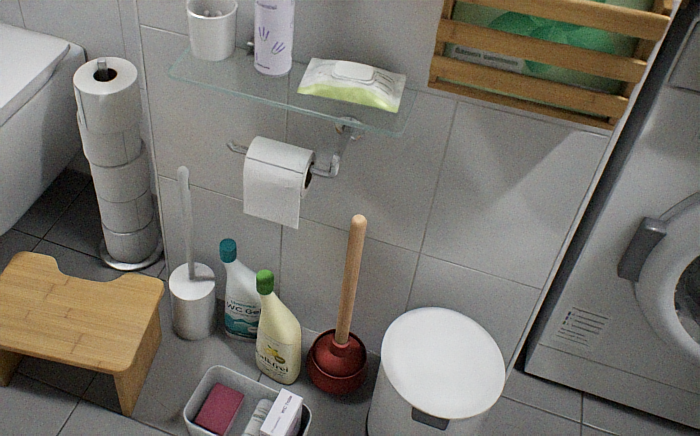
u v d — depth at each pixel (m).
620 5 0.759
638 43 0.772
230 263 1.288
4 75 1.326
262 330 1.280
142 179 1.422
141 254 1.542
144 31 1.102
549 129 0.945
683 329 1.098
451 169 1.049
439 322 1.141
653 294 1.070
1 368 1.296
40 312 1.246
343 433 1.282
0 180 1.336
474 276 1.172
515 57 0.829
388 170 1.096
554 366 1.329
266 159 1.033
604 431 1.300
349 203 1.173
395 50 0.956
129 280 1.305
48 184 1.583
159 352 1.398
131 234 1.491
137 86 1.284
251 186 1.061
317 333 1.440
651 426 1.310
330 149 1.113
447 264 1.178
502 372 1.091
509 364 1.280
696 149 0.948
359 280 1.288
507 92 0.828
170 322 1.452
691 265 1.033
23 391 1.326
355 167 1.117
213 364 1.381
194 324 1.384
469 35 0.792
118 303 1.265
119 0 1.382
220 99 1.133
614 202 1.048
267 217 1.093
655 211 1.032
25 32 1.441
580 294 1.188
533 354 1.330
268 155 1.035
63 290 1.283
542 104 0.848
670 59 0.905
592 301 1.188
